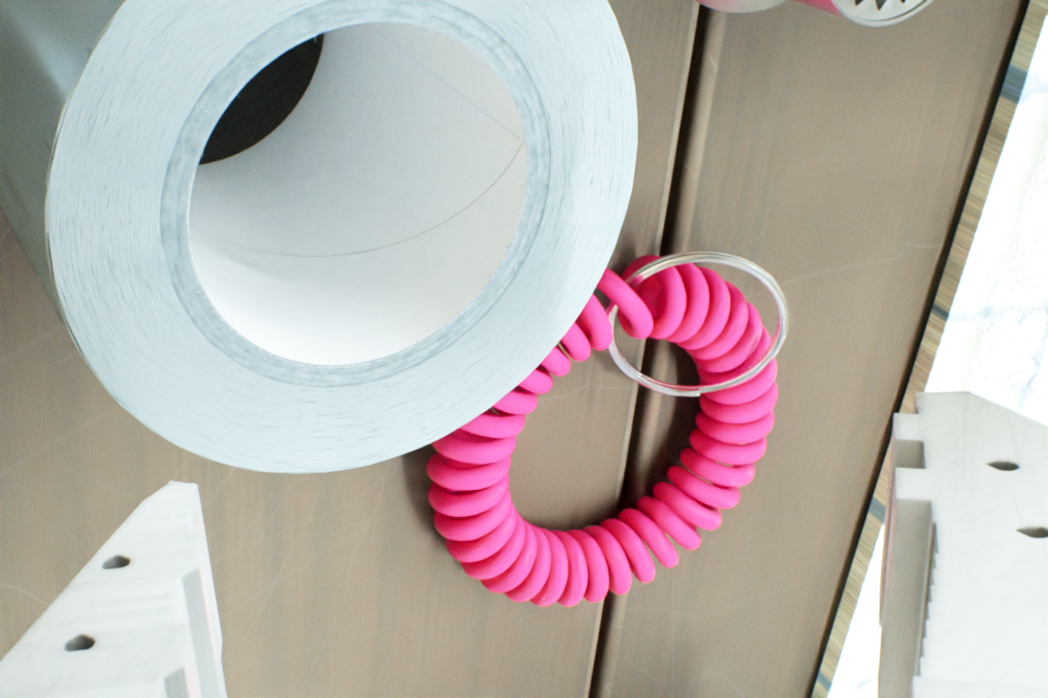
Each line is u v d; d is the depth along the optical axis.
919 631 0.104
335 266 0.157
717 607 0.263
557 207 0.143
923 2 0.160
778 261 0.229
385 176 0.162
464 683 0.244
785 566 0.266
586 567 0.228
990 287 0.246
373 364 0.142
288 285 0.154
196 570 0.100
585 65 0.136
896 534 0.102
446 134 0.153
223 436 0.138
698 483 0.232
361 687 0.234
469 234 0.148
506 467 0.211
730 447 0.230
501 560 0.218
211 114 0.123
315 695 0.231
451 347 0.145
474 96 0.144
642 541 0.246
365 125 0.168
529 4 0.131
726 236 0.222
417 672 0.238
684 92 0.206
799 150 0.220
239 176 0.176
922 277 0.245
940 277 0.247
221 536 0.208
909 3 0.159
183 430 0.136
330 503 0.213
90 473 0.193
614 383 0.226
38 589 0.199
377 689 0.236
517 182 0.141
